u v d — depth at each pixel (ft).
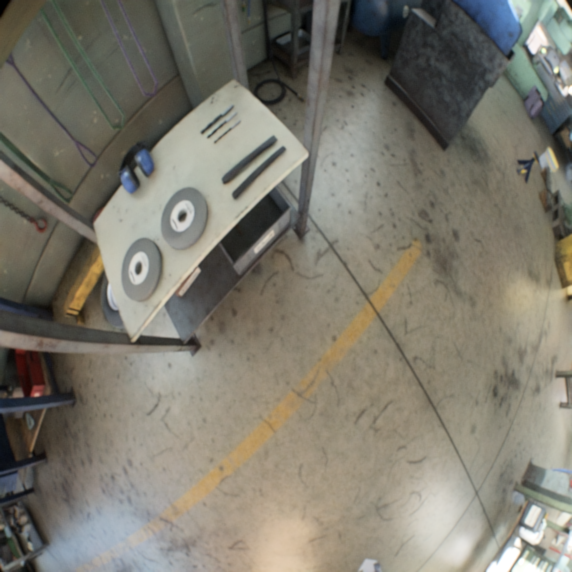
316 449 3.160
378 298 3.510
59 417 3.043
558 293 3.547
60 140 1.973
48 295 3.311
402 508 2.942
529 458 2.816
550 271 3.656
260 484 3.064
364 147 3.951
